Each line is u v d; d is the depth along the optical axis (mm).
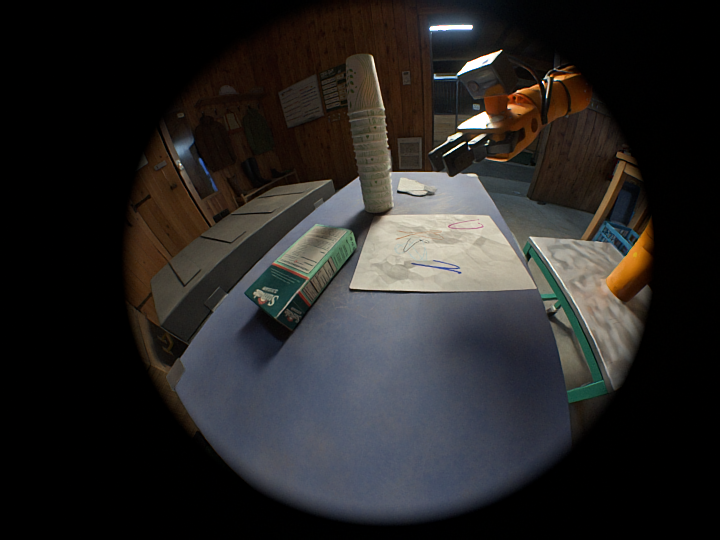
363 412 118
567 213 1509
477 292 203
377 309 202
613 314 194
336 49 1197
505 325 163
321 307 211
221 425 91
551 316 689
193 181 1273
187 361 138
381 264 259
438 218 350
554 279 319
